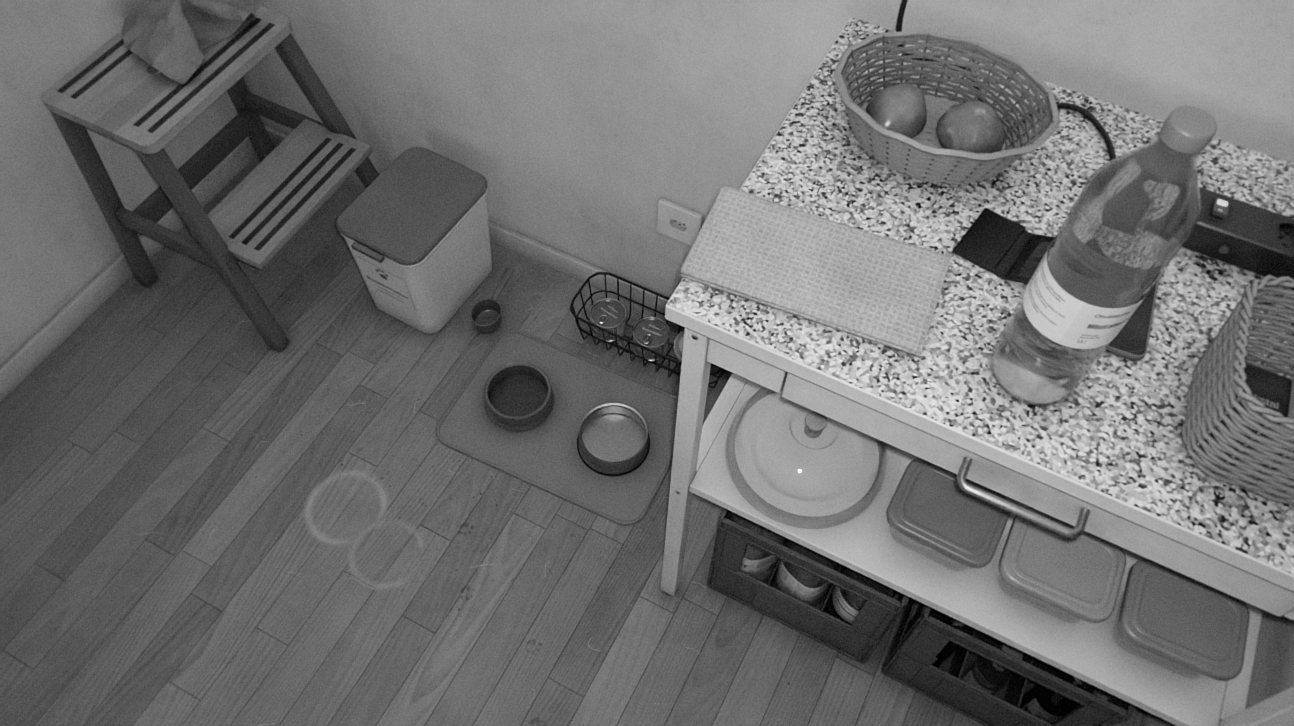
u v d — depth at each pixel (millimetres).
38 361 1994
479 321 2079
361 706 1648
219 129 2202
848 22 1289
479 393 1982
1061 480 938
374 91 1996
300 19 1932
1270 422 837
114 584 1756
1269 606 962
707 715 1650
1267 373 972
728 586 1727
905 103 1133
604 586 1769
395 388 1987
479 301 2062
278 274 2139
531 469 1891
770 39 1432
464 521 1832
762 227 1080
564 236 2065
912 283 1039
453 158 2043
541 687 1670
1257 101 1167
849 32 1278
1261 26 1103
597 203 1925
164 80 1741
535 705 1654
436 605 1744
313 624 1722
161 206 2023
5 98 1716
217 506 1840
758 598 1703
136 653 1690
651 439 1932
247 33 1813
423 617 1732
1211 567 959
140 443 1909
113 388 1976
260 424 1937
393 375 2004
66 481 1863
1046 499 1003
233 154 2256
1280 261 1042
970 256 1071
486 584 1767
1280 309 934
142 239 2112
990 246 1079
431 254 1863
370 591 1756
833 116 1193
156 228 1906
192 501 1845
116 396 1966
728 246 1063
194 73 1751
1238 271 1072
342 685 1666
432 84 1888
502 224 2144
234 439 1918
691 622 1736
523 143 1893
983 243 1081
